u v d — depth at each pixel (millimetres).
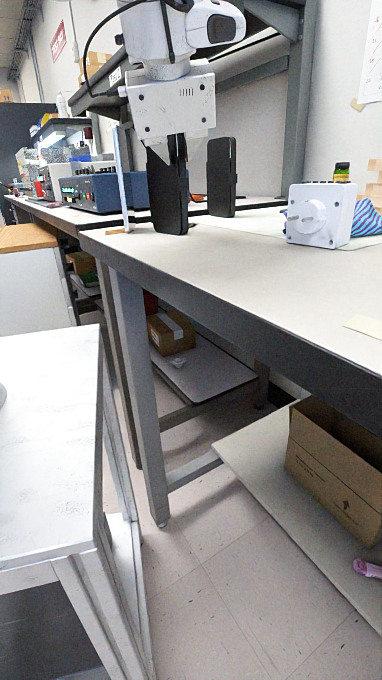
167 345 1511
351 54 791
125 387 998
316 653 693
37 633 559
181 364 1419
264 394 1408
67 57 2630
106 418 699
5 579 254
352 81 810
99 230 601
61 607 596
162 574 862
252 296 247
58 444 347
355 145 853
